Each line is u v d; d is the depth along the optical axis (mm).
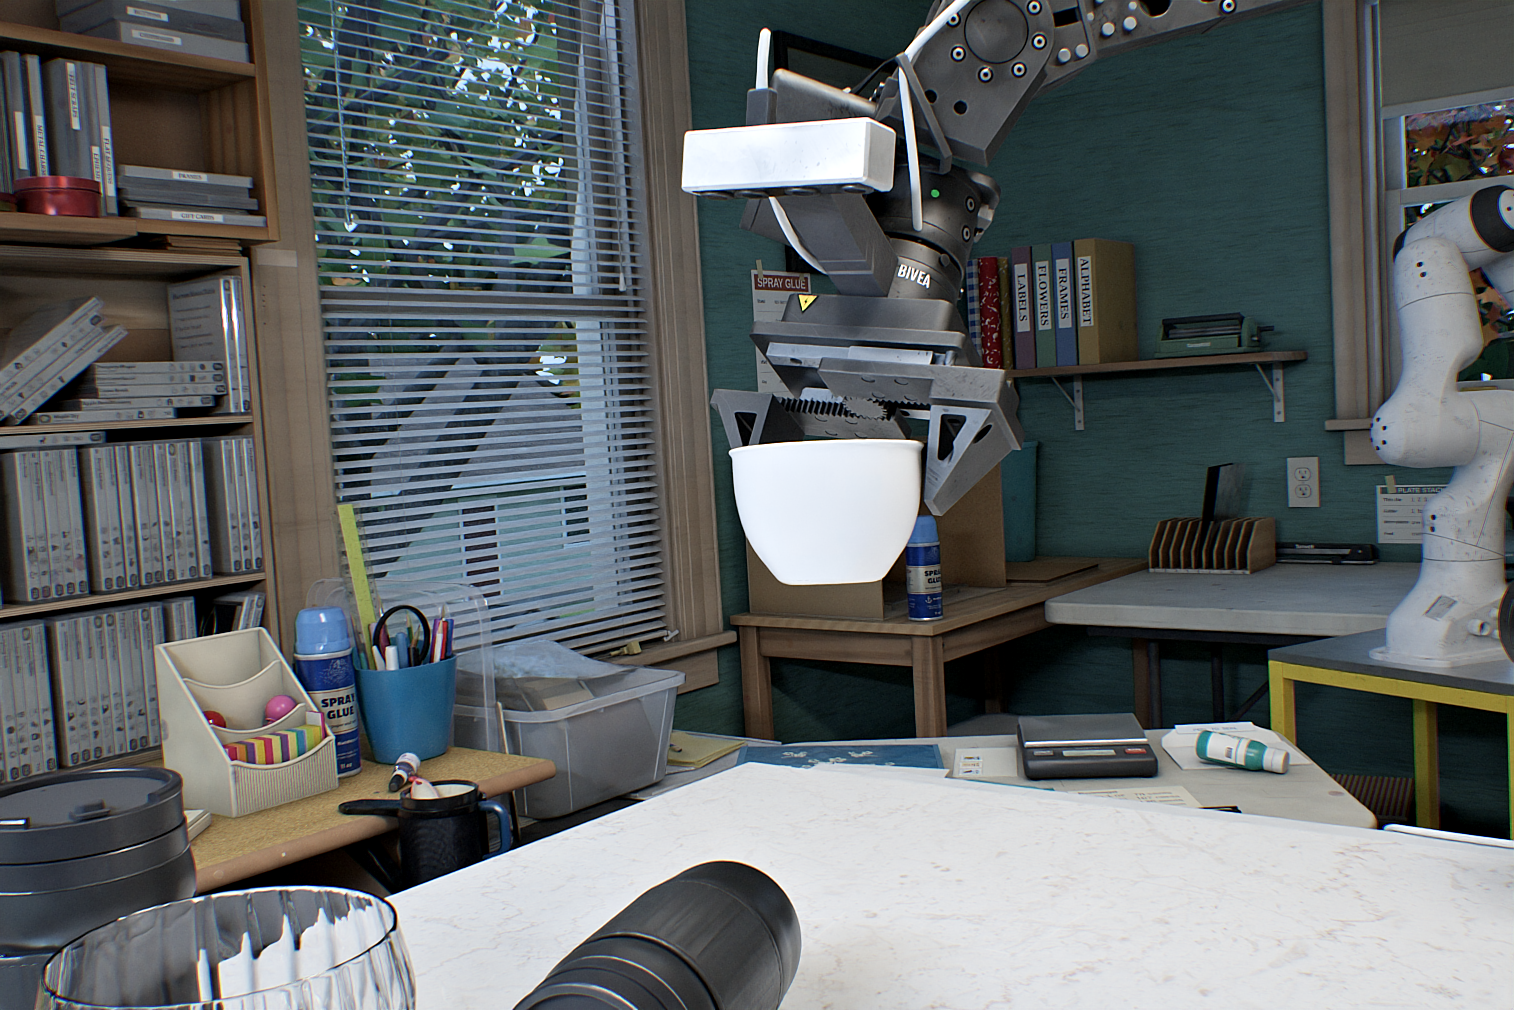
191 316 2037
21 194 1715
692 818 1051
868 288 678
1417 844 908
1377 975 708
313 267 2264
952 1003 705
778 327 688
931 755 1796
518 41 2637
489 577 2578
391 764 1799
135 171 1892
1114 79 3600
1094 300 3423
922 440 2992
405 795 1567
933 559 2818
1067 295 3462
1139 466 3648
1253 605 2781
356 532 1855
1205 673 3593
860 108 693
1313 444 3389
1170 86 3517
